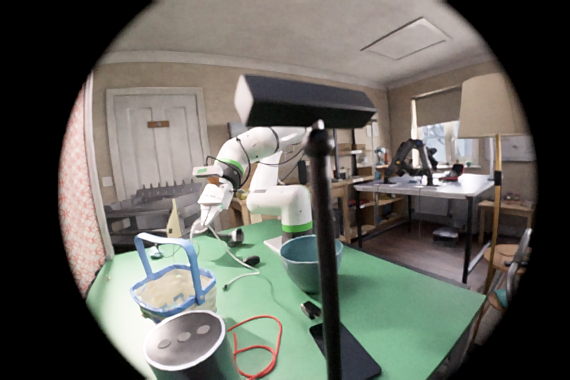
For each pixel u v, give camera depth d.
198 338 0.205
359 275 0.638
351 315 0.471
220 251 0.934
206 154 2.152
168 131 1.962
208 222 0.590
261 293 0.594
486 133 0.702
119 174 1.751
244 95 0.136
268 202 0.887
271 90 0.137
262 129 0.656
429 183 1.706
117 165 1.736
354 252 0.800
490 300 1.114
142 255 0.483
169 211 1.273
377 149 3.287
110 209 1.315
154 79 1.840
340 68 2.744
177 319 0.236
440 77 2.825
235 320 0.487
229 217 2.337
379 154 3.296
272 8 1.465
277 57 2.292
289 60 2.396
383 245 2.687
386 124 3.665
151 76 1.823
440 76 2.822
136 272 0.763
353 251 0.809
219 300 0.572
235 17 1.515
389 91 3.600
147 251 0.990
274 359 0.361
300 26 1.742
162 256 0.862
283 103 0.138
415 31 1.848
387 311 0.467
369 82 3.319
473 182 1.751
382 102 3.575
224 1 1.310
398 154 2.030
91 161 0.854
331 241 0.181
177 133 2.005
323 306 0.193
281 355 0.378
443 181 1.858
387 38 1.982
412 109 3.369
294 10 1.515
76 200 0.711
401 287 0.550
